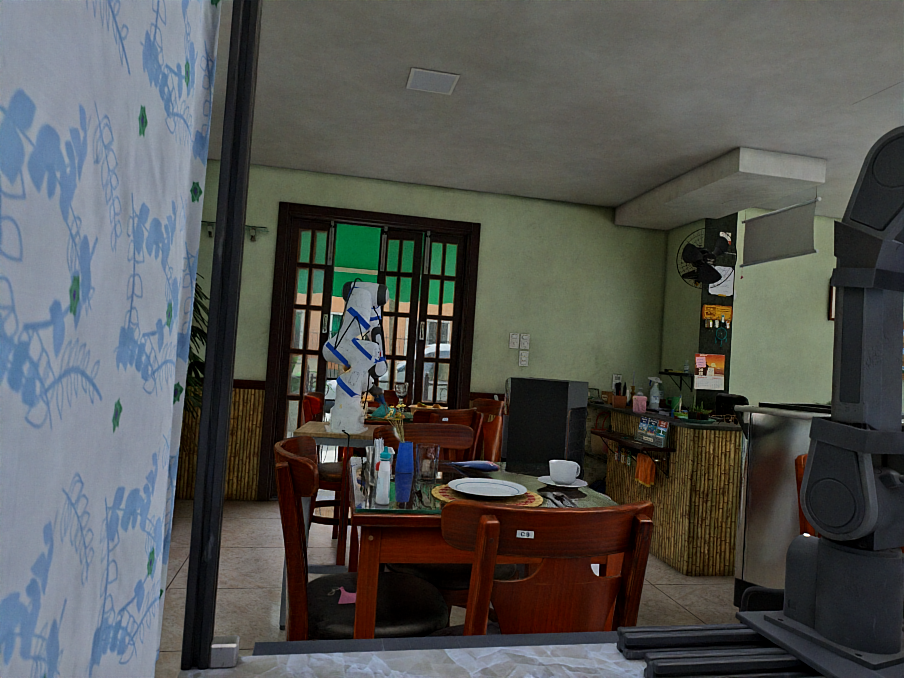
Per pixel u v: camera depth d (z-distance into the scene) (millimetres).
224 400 484
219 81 3120
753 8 2199
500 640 568
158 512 408
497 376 4871
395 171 4477
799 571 571
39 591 230
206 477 484
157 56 353
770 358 4821
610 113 3197
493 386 4863
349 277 5820
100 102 266
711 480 3504
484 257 4869
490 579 1089
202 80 487
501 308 4888
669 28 2364
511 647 549
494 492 1570
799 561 572
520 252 4928
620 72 2744
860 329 536
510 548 1103
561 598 1127
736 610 3009
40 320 215
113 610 348
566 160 3985
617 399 4459
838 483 525
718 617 2908
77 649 291
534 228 4955
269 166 4559
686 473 3525
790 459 2626
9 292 196
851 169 3801
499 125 3462
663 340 5128
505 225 4908
